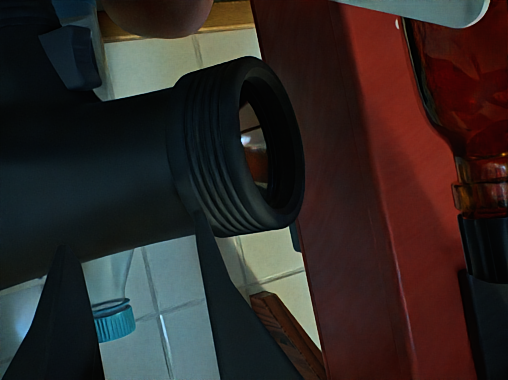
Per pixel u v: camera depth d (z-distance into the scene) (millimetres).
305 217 379
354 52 295
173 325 592
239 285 625
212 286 154
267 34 374
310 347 556
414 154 306
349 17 294
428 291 307
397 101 303
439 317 309
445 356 310
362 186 310
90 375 173
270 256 642
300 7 329
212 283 154
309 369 540
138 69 587
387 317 314
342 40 298
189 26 392
